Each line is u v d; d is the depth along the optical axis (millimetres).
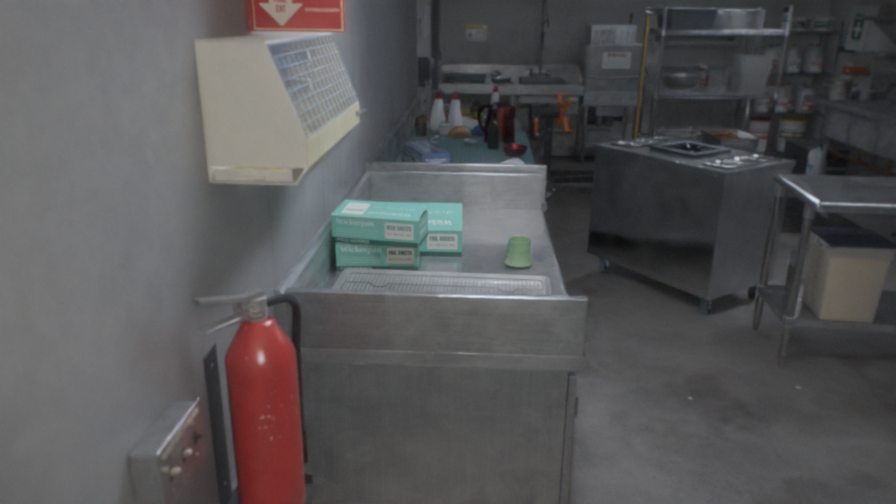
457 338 1743
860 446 2938
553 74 8364
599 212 4631
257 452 1317
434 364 1771
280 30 1516
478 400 1806
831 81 6810
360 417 1841
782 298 3733
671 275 4205
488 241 2600
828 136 6668
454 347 1752
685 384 3398
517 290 2145
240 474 1354
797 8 8019
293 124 1262
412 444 1860
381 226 2212
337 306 1731
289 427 1332
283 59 1553
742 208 3940
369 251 2265
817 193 3326
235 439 1334
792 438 2983
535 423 1819
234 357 1271
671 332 3944
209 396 1326
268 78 1238
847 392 3349
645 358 3646
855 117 6203
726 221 3895
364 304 1725
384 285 2173
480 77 8047
